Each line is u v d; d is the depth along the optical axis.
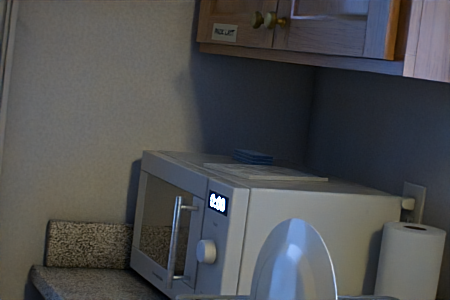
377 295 1.646
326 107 2.163
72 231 1.997
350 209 1.680
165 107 2.075
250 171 1.768
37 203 1.987
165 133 2.084
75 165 2.010
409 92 1.871
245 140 2.166
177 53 2.069
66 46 1.965
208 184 1.677
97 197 2.040
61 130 1.986
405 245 1.605
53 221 1.979
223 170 1.762
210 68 2.106
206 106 2.115
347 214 1.678
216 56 2.107
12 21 1.886
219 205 1.625
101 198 2.044
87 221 2.038
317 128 2.193
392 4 1.377
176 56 2.069
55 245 1.986
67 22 1.958
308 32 1.593
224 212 1.605
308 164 2.219
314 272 1.253
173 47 2.063
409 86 1.872
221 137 2.140
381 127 1.953
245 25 1.821
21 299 2.001
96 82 2.003
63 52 1.964
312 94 2.221
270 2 1.730
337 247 1.680
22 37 1.924
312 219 1.650
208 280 1.647
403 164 1.872
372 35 1.412
